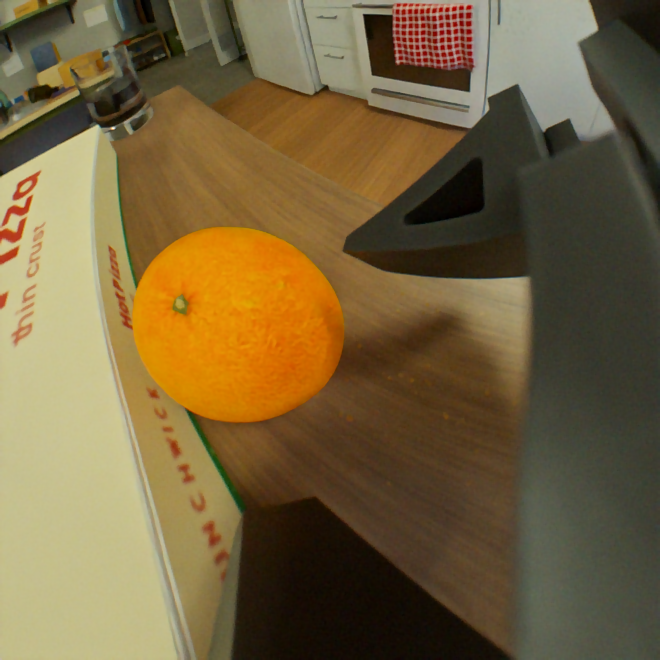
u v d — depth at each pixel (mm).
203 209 136
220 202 143
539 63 1055
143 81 2715
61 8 939
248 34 2166
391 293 87
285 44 1888
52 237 50
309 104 1909
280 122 1721
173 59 3422
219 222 127
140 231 109
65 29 975
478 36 1134
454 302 77
